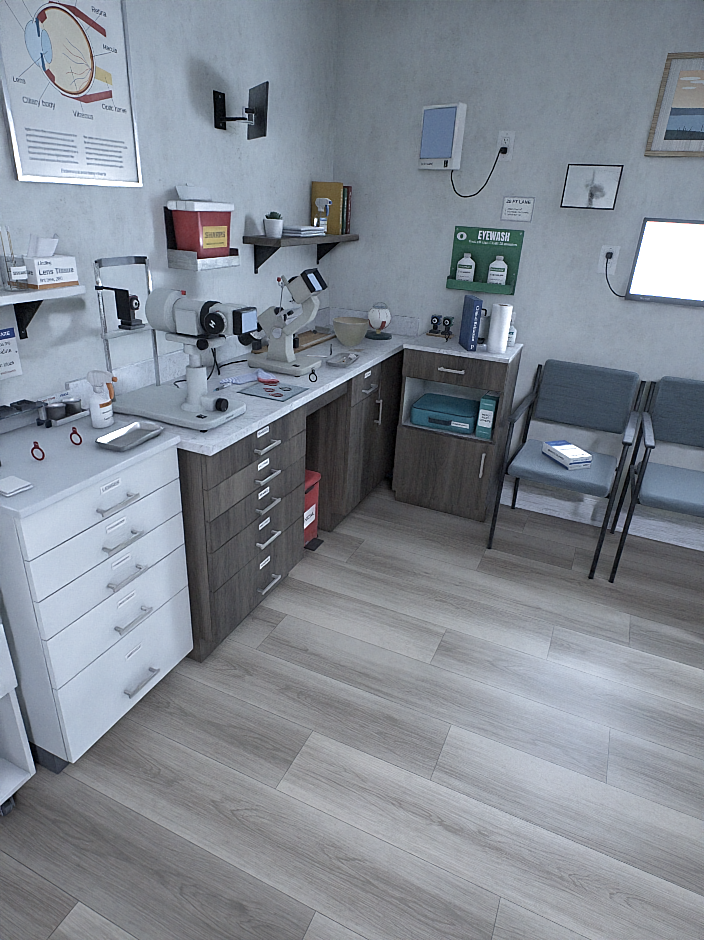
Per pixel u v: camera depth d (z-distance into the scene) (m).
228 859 1.483
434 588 2.571
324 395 2.414
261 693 1.982
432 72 2.718
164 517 1.736
